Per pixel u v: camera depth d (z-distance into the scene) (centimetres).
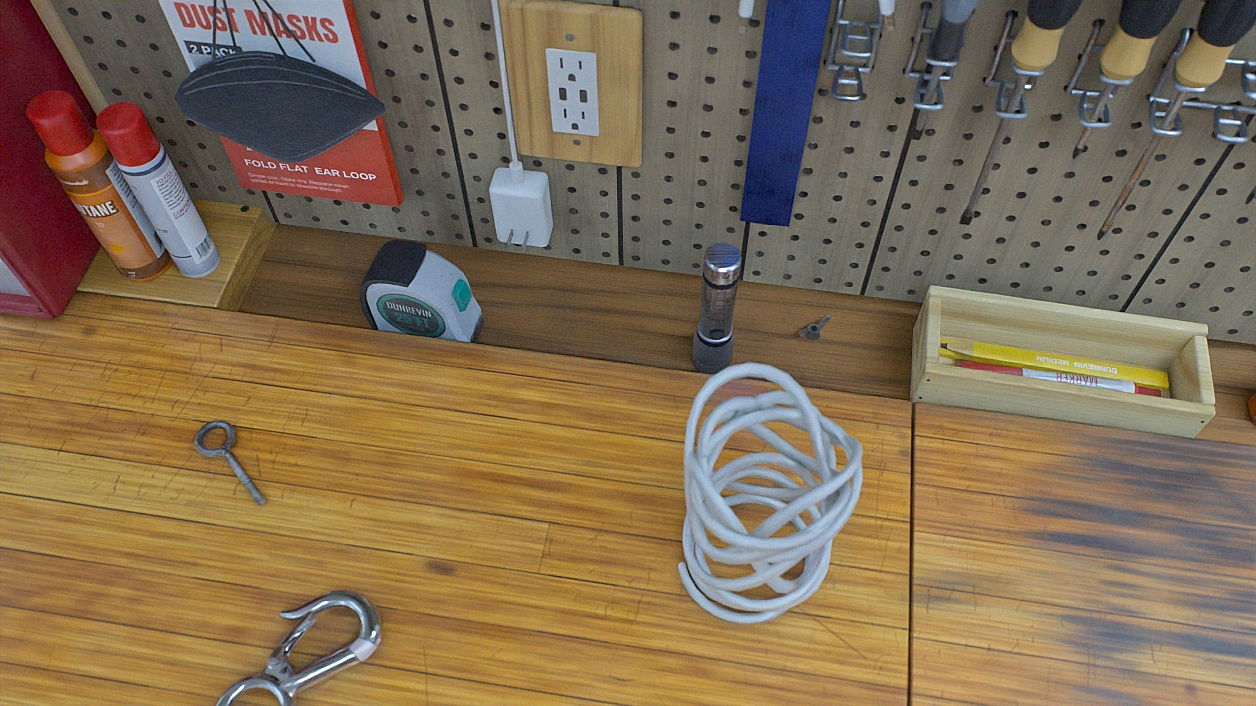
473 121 78.1
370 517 74.8
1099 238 74.2
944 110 70.2
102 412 79.6
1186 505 75.1
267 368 81.7
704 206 82.0
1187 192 72.9
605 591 71.7
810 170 77.3
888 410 79.5
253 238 90.0
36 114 72.5
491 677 68.5
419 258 81.8
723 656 69.2
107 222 80.1
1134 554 73.1
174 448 77.9
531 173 80.1
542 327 88.1
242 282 89.1
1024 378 78.6
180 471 76.8
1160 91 66.2
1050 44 60.4
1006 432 78.5
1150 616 70.7
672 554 73.2
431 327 84.5
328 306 89.3
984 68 66.9
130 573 72.5
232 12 70.3
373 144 78.8
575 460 77.2
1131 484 76.1
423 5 69.8
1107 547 73.4
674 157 77.9
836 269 85.7
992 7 63.1
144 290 85.9
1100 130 69.6
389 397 80.3
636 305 89.3
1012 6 62.9
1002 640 69.8
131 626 70.4
